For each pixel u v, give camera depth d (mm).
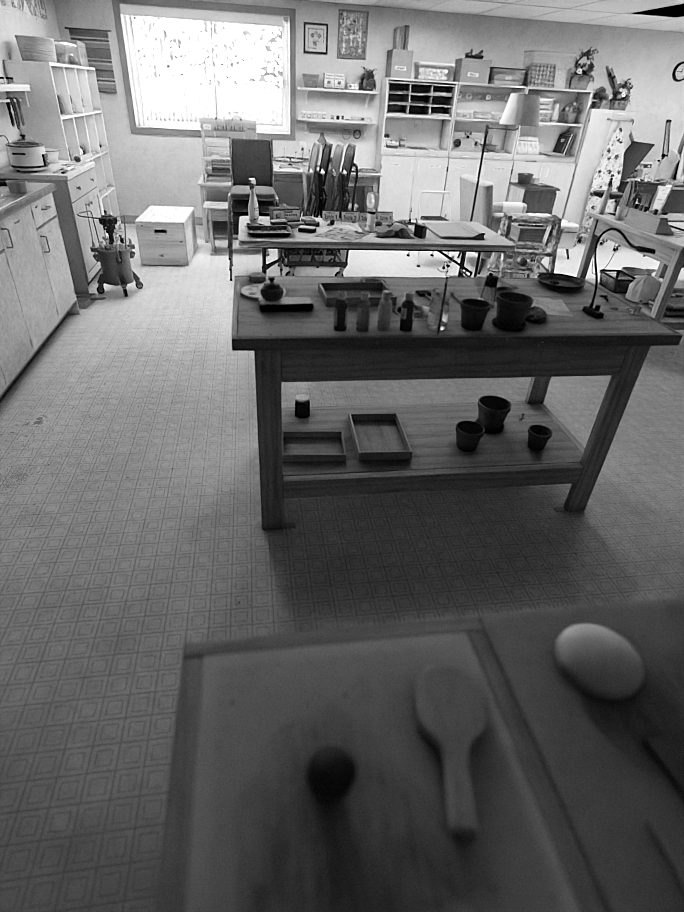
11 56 4503
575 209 7156
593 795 661
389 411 2607
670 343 1942
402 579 2042
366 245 3433
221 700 739
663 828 634
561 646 814
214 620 1843
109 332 3883
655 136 7160
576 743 714
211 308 4404
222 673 773
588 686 767
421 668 796
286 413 2541
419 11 6049
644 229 3875
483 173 6724
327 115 6484
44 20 5290
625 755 704
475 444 2318
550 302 2165
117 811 1348
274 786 651
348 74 6284
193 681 761
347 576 2041
